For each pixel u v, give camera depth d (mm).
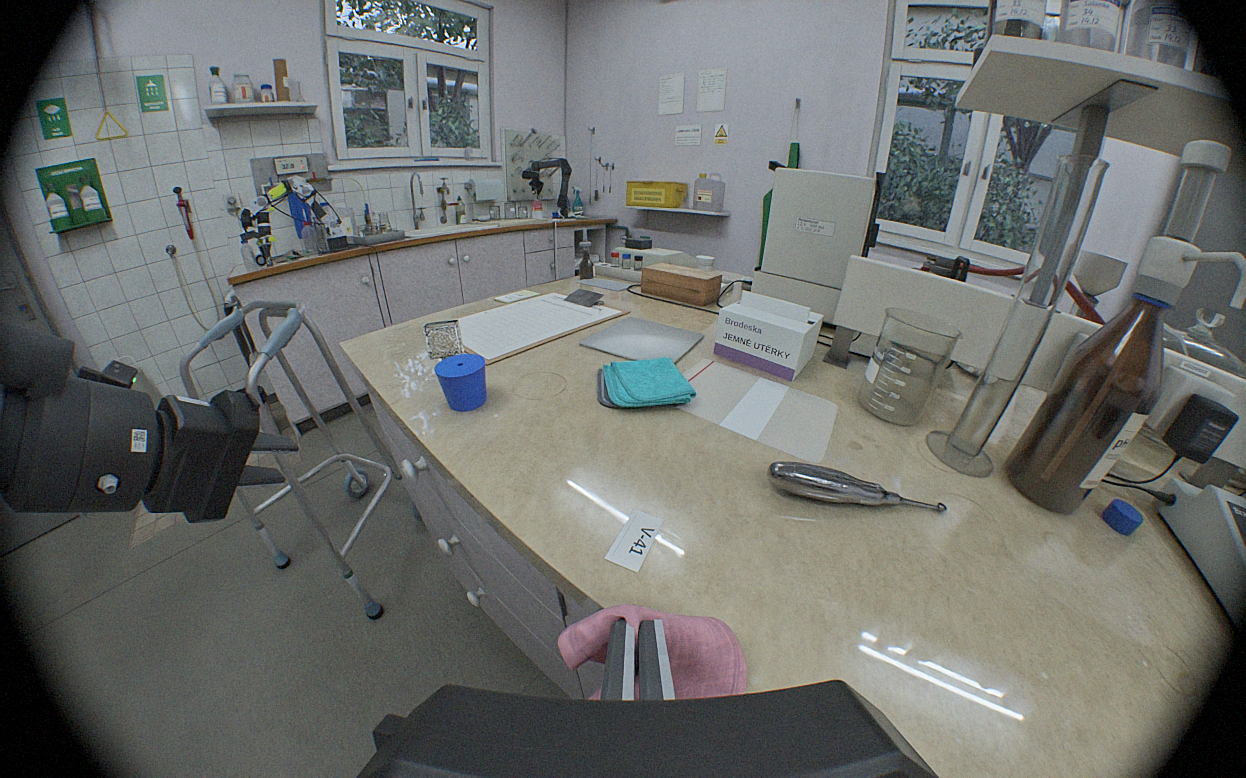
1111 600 138
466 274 1945
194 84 849
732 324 488
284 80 1094
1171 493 179
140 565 660
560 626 350
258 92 1092
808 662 156
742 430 355
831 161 1724
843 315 487
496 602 568
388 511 1123
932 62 1213
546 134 2622
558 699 58
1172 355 205
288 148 1320
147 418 133
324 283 1326
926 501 258
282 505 1052
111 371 146
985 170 1266
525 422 355
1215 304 621
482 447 316
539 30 2161
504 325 595
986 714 109
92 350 818
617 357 501
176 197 977
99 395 107
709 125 2063
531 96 2383
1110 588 146
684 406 394
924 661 144
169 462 147
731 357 508
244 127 1109
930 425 365
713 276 746
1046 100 236
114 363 155
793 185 589
